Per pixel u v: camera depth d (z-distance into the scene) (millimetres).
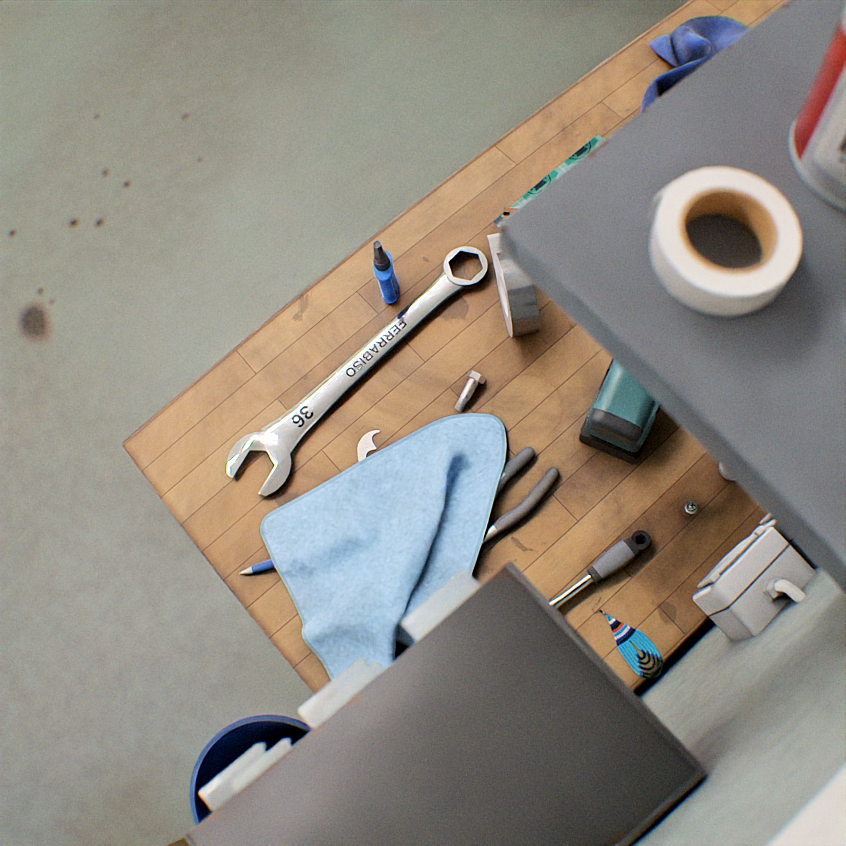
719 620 670
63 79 2335
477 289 1011
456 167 2096
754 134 360
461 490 933
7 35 2435
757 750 361
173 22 2360
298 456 966
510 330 953
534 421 954
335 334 1009
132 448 987
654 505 913
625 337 335
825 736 301
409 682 413
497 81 2173
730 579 632
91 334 2044
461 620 420
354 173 2117
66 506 1908
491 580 425
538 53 2194
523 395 965
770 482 312
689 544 896
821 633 450
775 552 635
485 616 420
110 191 2177
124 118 2255
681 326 334
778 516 323
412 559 886
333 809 396
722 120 364
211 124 2214
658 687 817
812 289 335
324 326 1013
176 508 959
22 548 1885
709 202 340
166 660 1778
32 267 2127
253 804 399
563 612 886
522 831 385
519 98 2149
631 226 350
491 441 945
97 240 2131
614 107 1078
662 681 832
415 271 1025
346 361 987
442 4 2280
